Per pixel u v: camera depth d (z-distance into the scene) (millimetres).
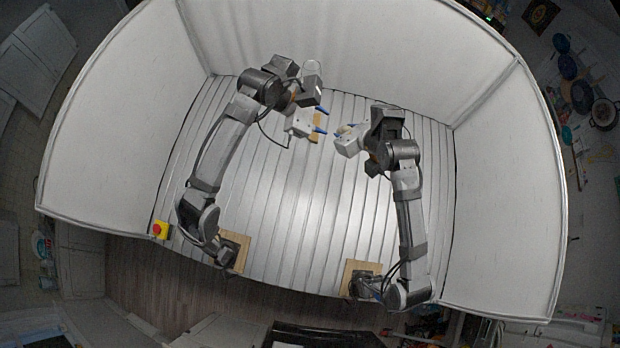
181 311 1448
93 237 1275
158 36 517
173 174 854
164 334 1356
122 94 474
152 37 488
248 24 665
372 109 434
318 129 545
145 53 499
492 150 612
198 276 1547
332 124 925
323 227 814
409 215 354
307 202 837
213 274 1559
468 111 774
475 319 675
